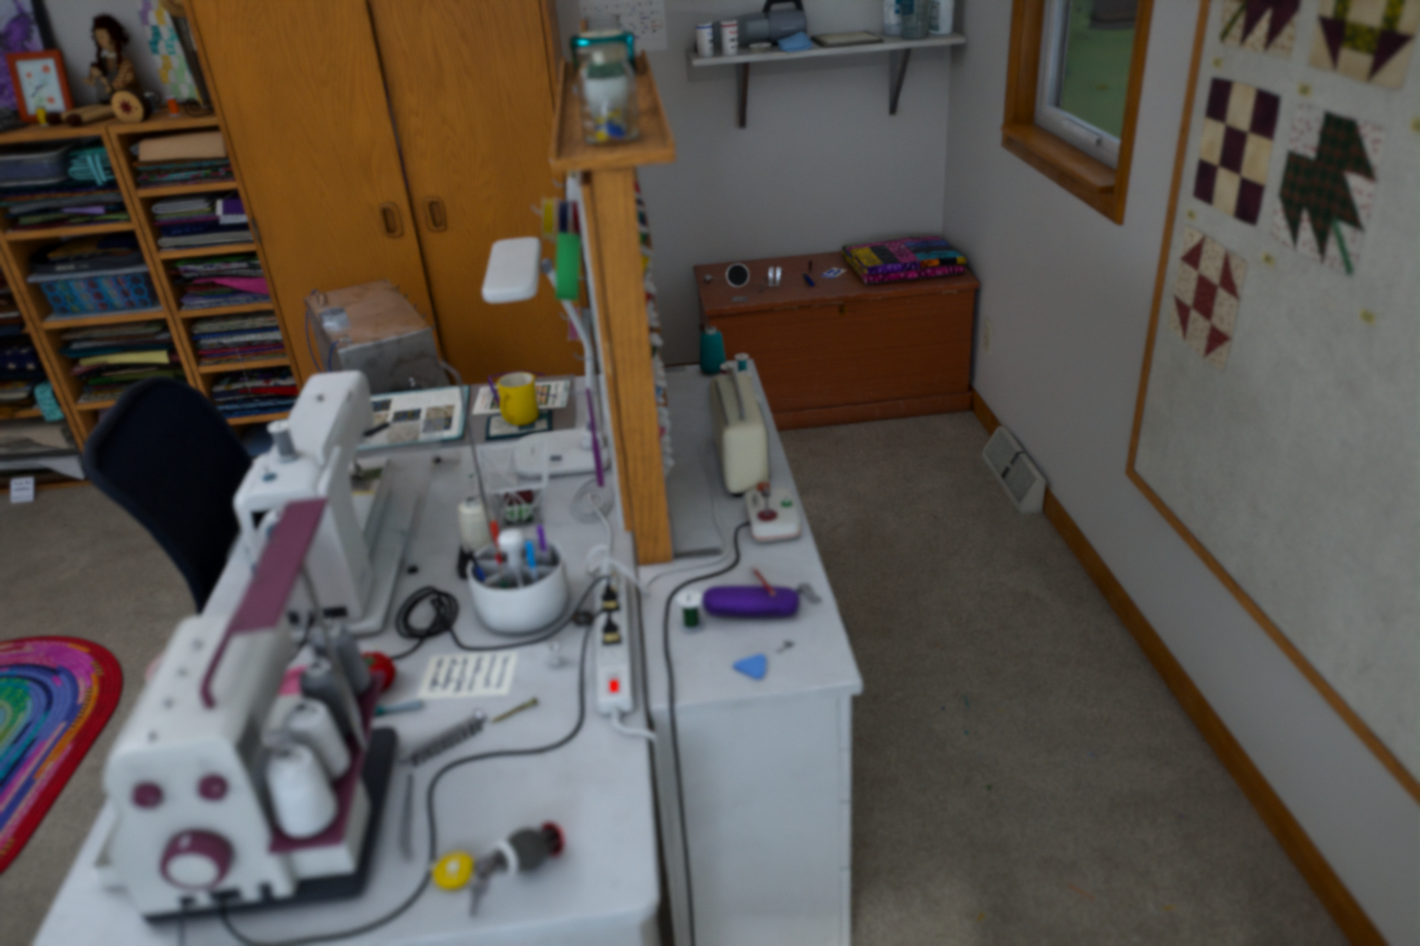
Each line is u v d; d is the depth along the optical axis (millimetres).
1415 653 1666
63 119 3234
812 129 3750
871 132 3778
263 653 1263
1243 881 2070
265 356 3608
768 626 1682
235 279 3445
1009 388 3449
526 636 1699
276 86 2917
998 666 2648
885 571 3023
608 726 1510
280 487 1589
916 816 2258
